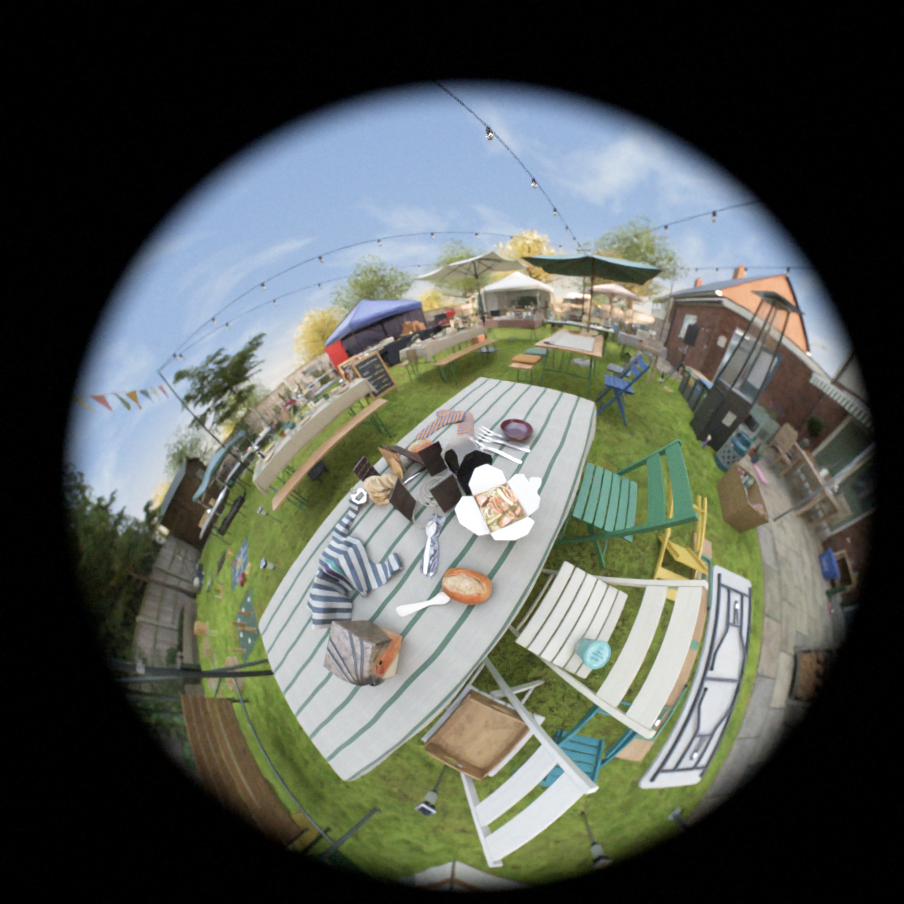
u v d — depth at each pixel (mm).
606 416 1714
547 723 403
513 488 387
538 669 644
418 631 319
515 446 591
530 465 540
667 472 1136
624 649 265
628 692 370
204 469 2229
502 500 379
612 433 1551
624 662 232
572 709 425
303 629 313
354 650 209
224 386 2396
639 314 4428
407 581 395
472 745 224
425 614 342
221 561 1411
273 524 1650
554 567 980
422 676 251
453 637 304
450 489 445
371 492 513
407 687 234
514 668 671
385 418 2480
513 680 629
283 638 282
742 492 476
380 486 517
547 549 387
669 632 189
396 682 241
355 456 2026
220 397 2689
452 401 854
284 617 330
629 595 748
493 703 332
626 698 348
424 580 392
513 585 351
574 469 496
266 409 4342
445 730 275
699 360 1594
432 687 232
